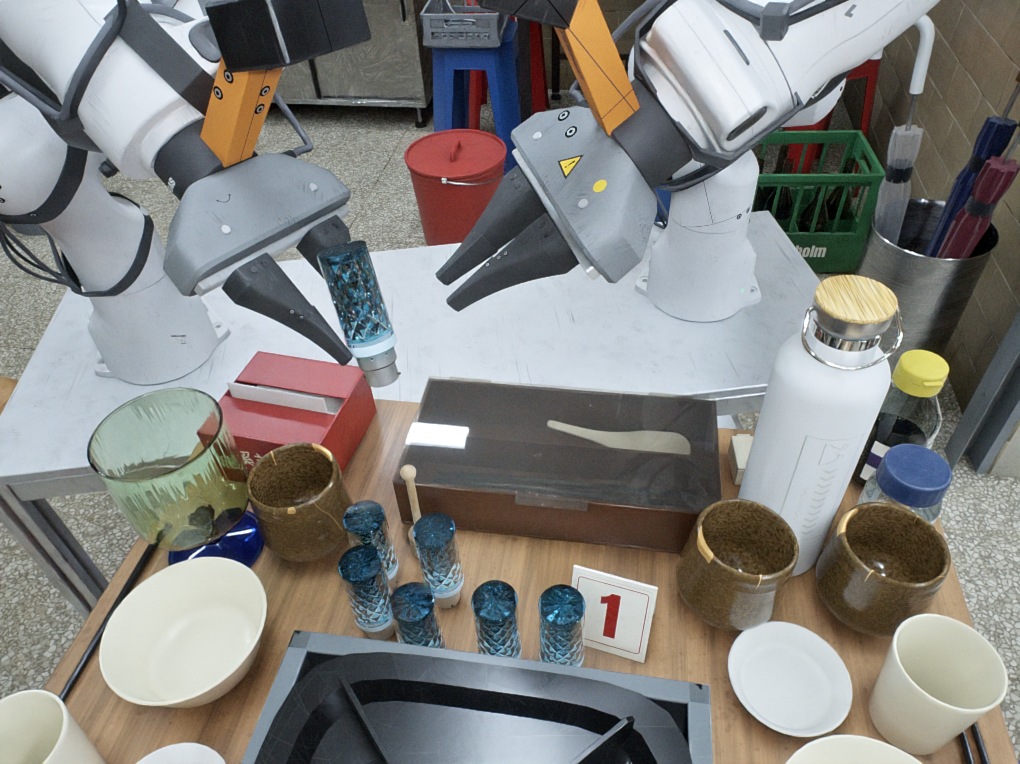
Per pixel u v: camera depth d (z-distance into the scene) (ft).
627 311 3.688
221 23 1.219
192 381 3.447
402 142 9.508
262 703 1.834
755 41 1.258
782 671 1.818
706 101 1.173
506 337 3.582
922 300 4.832
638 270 3.937
